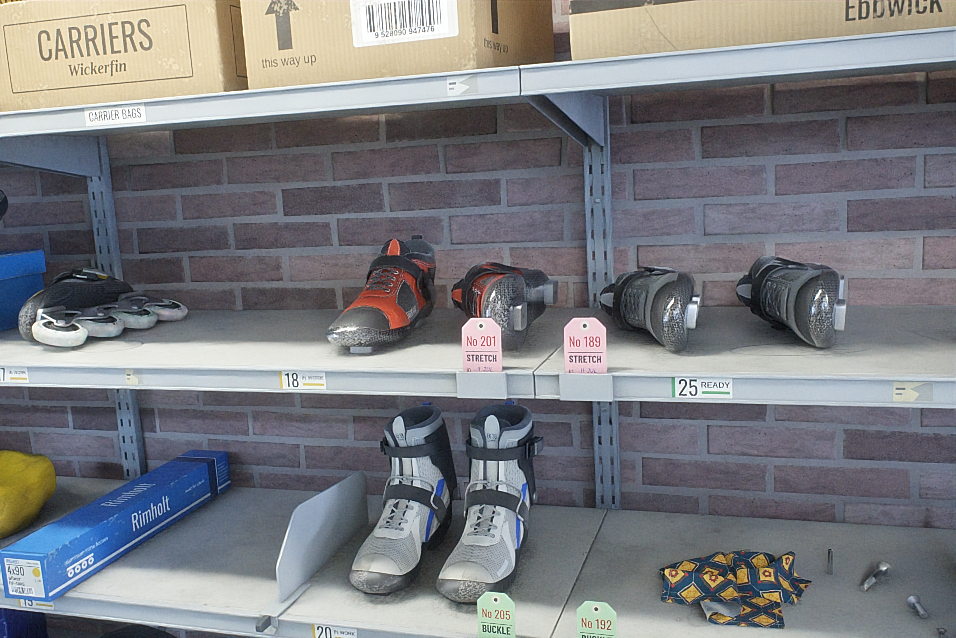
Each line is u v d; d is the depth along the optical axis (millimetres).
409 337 1378
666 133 1499
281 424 1815
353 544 1523
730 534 1477
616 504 1610
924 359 1056
